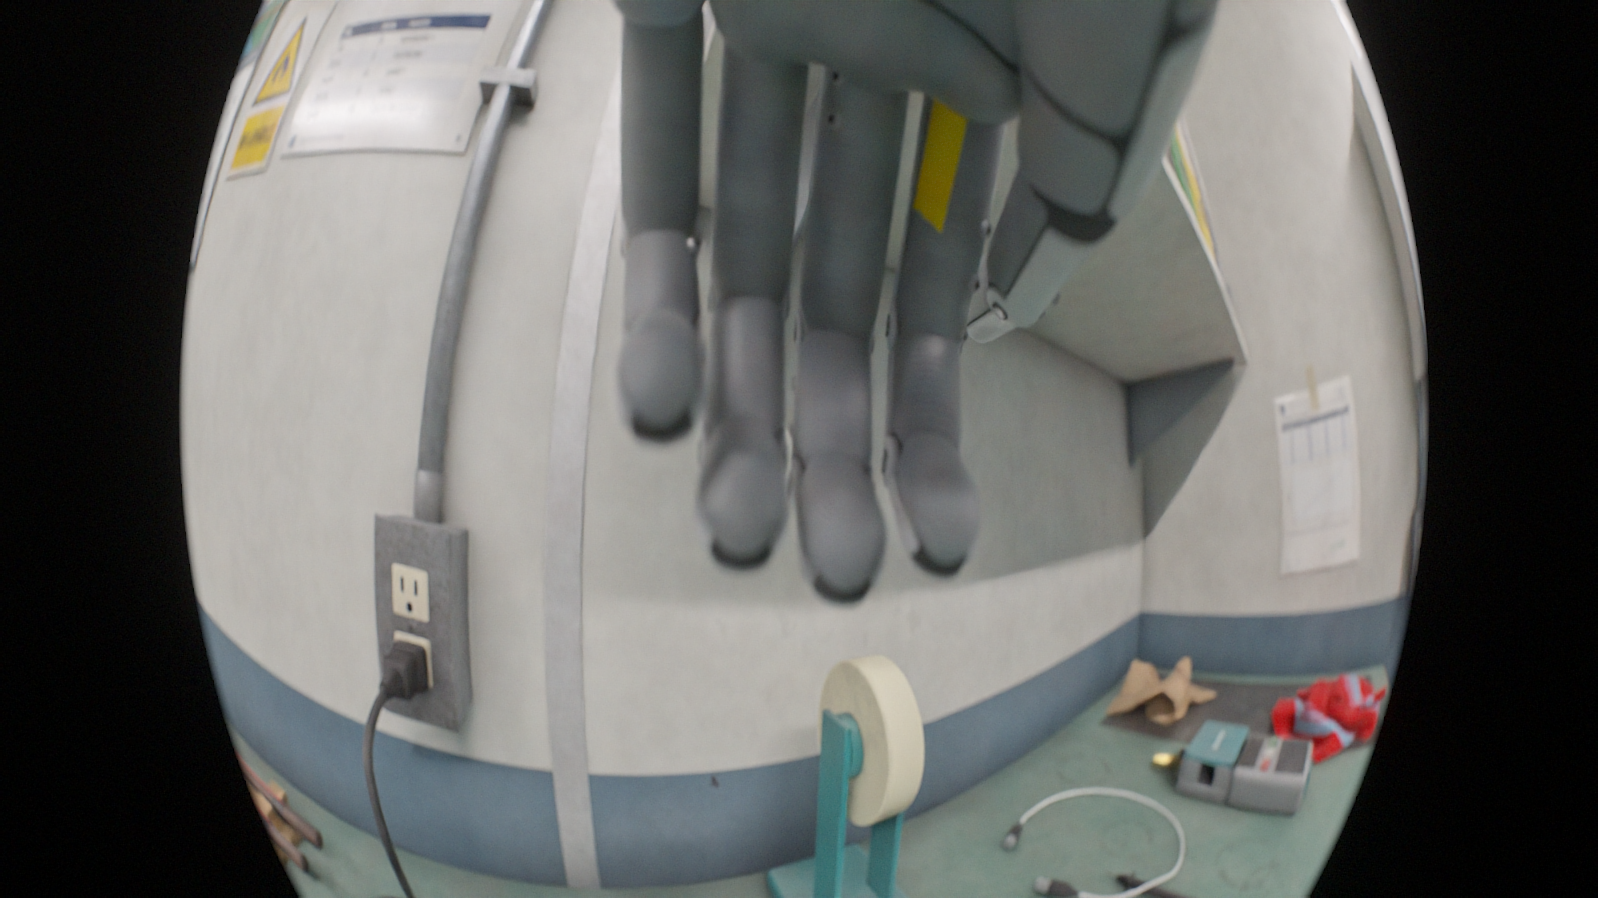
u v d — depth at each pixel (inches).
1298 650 13.91
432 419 9.46
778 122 2.70
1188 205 11.06
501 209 11.75
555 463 12.02
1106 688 25.62
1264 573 18.56
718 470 2.17
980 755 18.68
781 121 2.71
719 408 2.83
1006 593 20.38
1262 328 20.23
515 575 11.07
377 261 9.31
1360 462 10.38
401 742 8.00
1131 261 14.59
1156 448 30.13
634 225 2.69
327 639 7.01
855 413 3.20
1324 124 10.96
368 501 8.71
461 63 10.83
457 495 10.42
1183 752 13.22
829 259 3.26
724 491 2.11
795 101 2.71
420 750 8.35
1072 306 19.42
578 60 13.31
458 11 10.64
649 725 12.38
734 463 2.17
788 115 2.72
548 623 11.31
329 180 7.95
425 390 9.48
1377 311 8.27
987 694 19.22
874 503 2.51
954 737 17.96
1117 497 27.80
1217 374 22.23
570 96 13.11
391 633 7.39
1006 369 21.94
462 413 10.75
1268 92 16.35
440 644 8.16
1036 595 21.62
